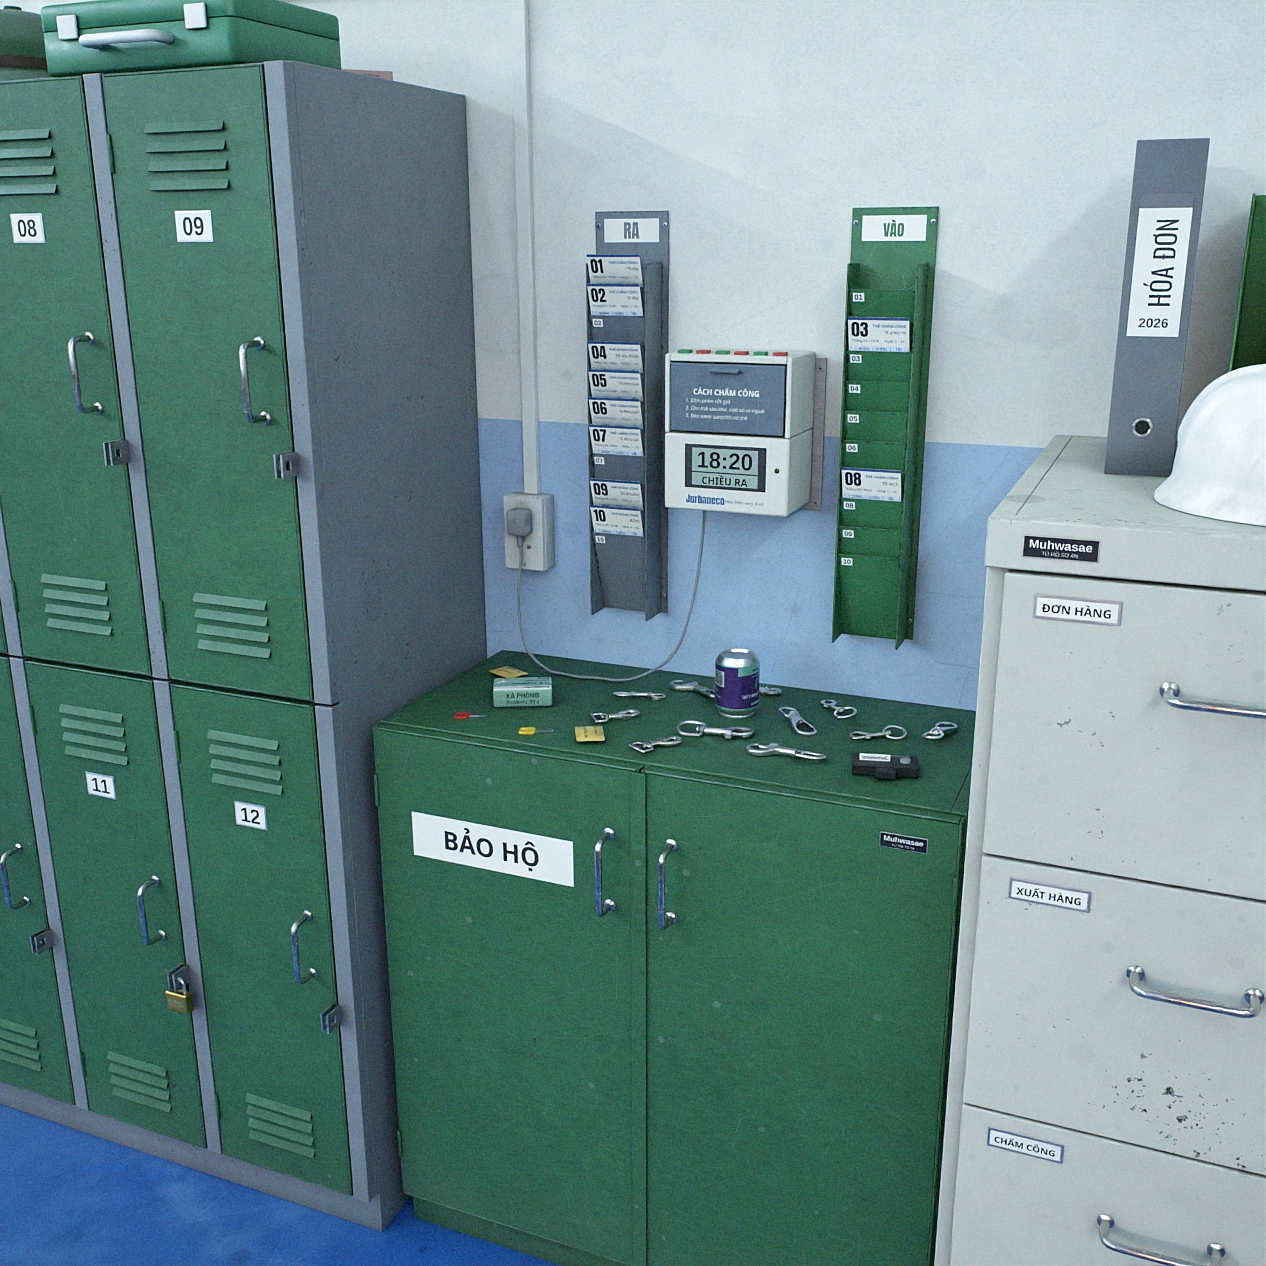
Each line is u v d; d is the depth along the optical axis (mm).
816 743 1820
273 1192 2230
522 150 1983
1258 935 1254
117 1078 2266
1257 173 1622
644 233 1951
